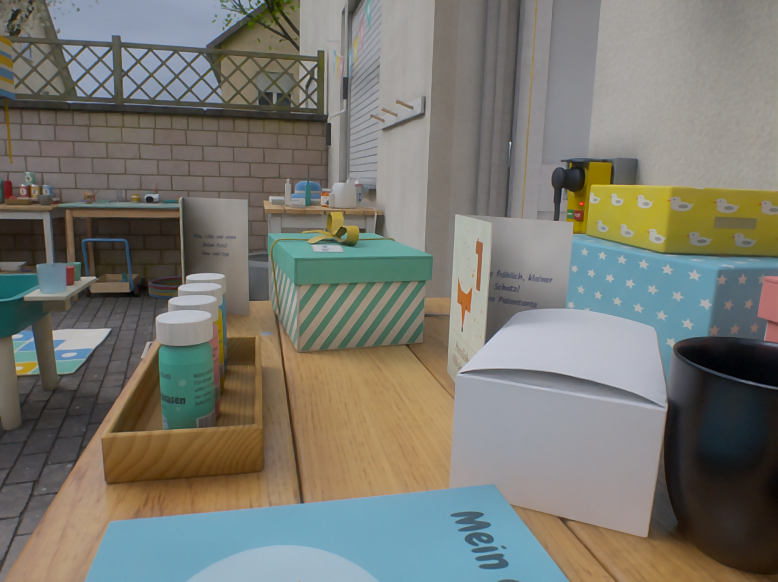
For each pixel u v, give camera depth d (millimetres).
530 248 454
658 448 265
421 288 590
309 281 543
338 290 559
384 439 376
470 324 439
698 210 473
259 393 372
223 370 431
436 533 247
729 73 695
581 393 279
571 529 286
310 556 229
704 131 738
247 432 321
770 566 242
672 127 797
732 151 694
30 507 1518
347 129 4110
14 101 4121
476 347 422
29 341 3013
